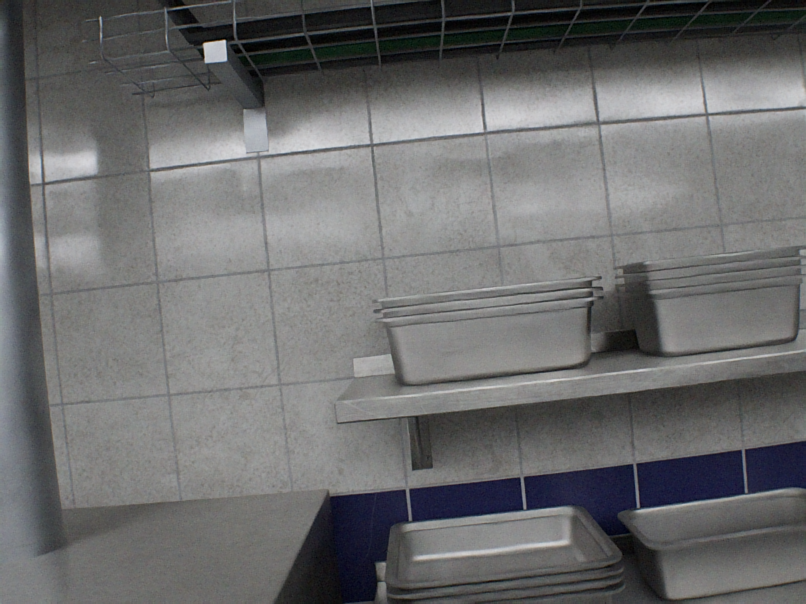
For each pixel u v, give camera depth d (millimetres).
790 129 1181
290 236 1176
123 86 1182
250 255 1176
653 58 1183
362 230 1177
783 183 1179
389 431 1170
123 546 903
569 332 947
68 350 1172
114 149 1179
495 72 1182
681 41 1184
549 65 1183
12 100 913
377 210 1177
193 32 958
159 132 1180
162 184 1178
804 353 873
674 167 1179
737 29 1086
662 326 961
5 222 891
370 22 971
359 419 871
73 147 1179
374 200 1178
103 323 1173
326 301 1174
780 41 1184
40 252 1176
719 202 1178
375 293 1174
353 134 1180
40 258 1175
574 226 1177
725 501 1087
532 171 1179
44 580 785
